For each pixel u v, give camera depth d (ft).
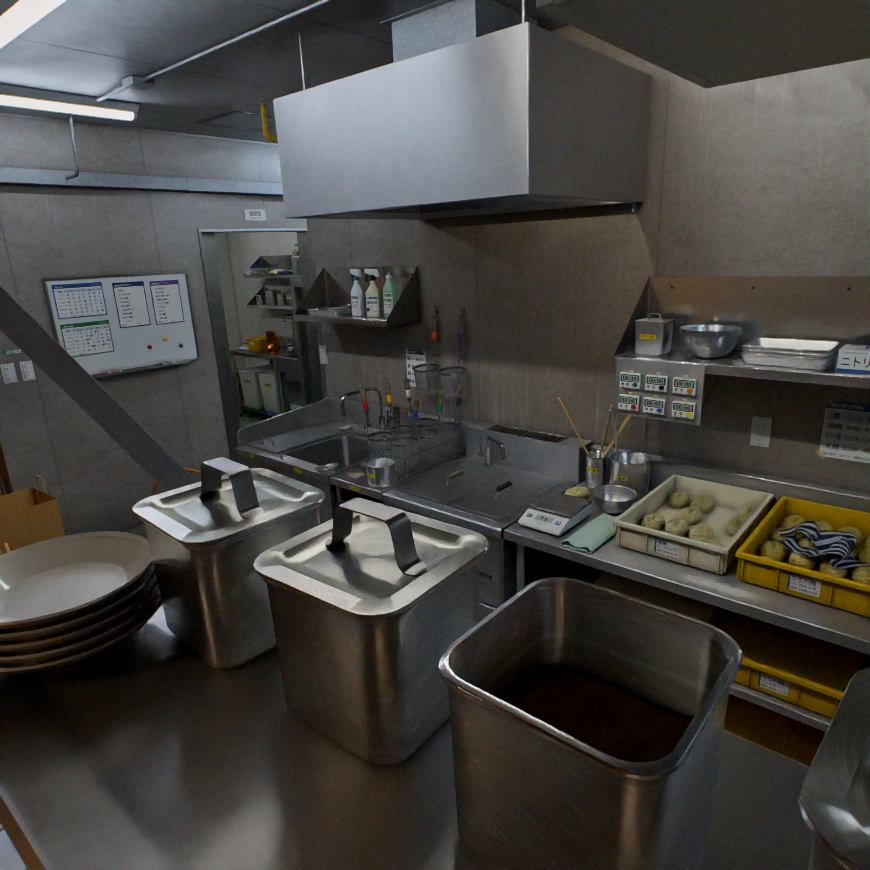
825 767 0.602
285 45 8.548
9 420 12.539
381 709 0.956
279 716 1.125
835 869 0.543
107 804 0.957
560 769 0.684
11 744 1.084
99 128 12.923
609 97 7.045
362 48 8.804
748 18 1.546
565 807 0.694
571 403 9.592
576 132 6.638
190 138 14.378
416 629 0.961
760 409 7.847
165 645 1.346
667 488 8.320
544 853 0.738
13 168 11.703
